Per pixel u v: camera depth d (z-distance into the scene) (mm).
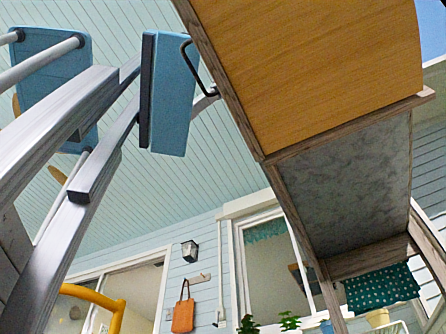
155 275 4147
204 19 406
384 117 514
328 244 995
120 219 3209
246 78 473
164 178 2777
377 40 424
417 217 1044
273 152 597
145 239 3328
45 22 1734
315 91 491
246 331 1553
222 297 2168
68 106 465
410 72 460
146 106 1003
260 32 421
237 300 2092
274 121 532
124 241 3516
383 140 679
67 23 1757
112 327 1573
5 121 2263
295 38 427
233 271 2238
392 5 383
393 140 679
